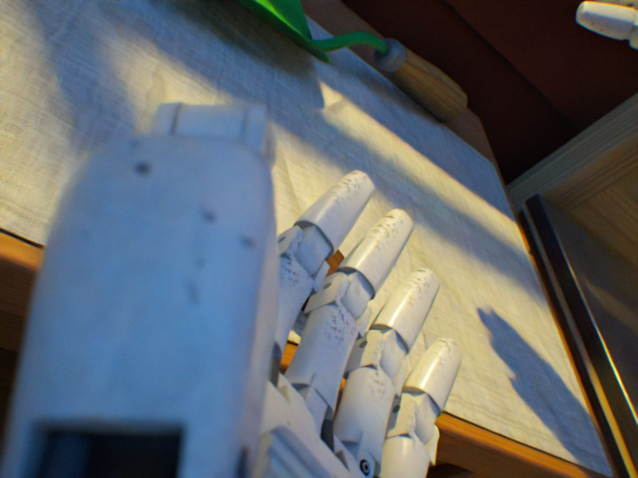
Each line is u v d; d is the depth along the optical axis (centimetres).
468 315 30.8
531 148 63.3
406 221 17.9
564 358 36.4
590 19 25.3
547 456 28.2
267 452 7.6
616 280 57.2
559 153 57.1
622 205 58.4
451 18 52.1
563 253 50.3
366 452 13.0
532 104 59.3
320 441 10.4
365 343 16.0
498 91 57.9
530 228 54.6
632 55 55.3
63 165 17.8
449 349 17.4
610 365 42.6
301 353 13.5
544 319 37.9
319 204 15.6
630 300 56.4
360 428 13.4
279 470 7.4
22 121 17.7
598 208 58.7
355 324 14.9
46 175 17.2
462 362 27.6
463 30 53.0
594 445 32.3
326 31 40.7
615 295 53.7
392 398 15.1
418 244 31.5
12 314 21.5
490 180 47.2
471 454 25.8
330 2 45.4
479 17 51.3
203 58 27.2
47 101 18.9
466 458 26.2
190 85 25.1
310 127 30.6
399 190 33.8
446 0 50.0
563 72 56.0
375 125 37.0
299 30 34.1
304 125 30.3
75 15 22.5
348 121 34.5
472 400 26.2
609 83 57.3
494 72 56.3
